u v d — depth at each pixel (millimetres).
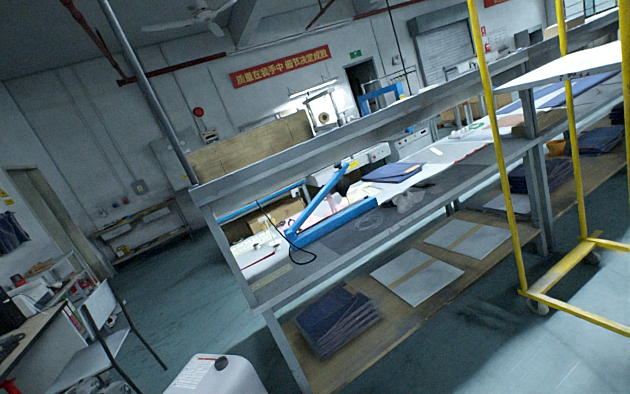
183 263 4336
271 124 4028
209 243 4803
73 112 4935
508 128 2016
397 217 1344
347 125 1134
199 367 1540
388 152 3639
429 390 1369
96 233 4818
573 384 1188
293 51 6364
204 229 5802
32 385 2124
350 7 6795
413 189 1594
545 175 1771
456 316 1703
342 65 6887
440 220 2800
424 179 1634
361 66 7606
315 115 6755
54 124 4851
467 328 1603
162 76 5407
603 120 3068
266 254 1493
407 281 1788
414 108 1260
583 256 1602
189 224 5906
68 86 4867
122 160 5304
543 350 1353
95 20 3895
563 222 2134
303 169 1293
